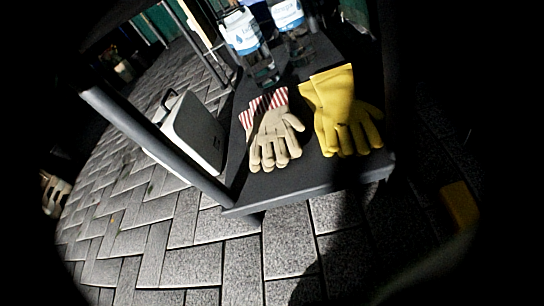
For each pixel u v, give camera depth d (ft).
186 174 1.043
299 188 1.205
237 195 1.388
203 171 1.113
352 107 1.338
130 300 1.725
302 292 1.211
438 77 1.427
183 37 10.397
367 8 2.113
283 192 1.238
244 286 1.387
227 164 1.633
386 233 1.201
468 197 0.945
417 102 1.636
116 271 2.035
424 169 1.306
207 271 1.579
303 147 1.382
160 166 2.925
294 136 1.335
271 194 1.268
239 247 1.593
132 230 2.335
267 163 1.307
